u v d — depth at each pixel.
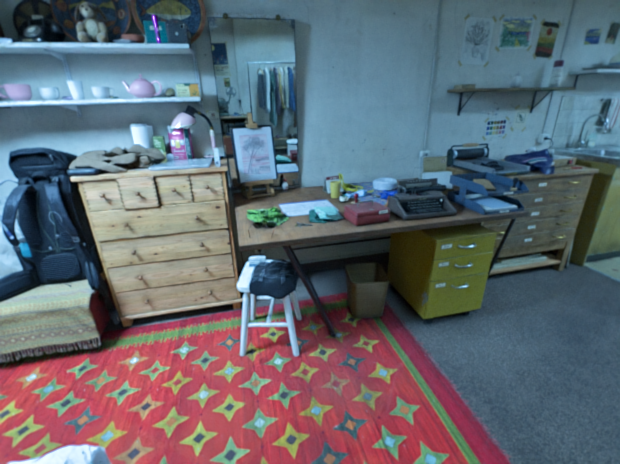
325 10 2.061
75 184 1.916
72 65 1.859
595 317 2.094
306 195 2.234
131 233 1.884
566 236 2.526
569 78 2.665
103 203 1.799
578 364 1.731
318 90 2.232
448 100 2.485
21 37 1.594
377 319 2.129
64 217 1.786
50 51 1.690
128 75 1.941
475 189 1.808
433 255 1.835
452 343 1.906
